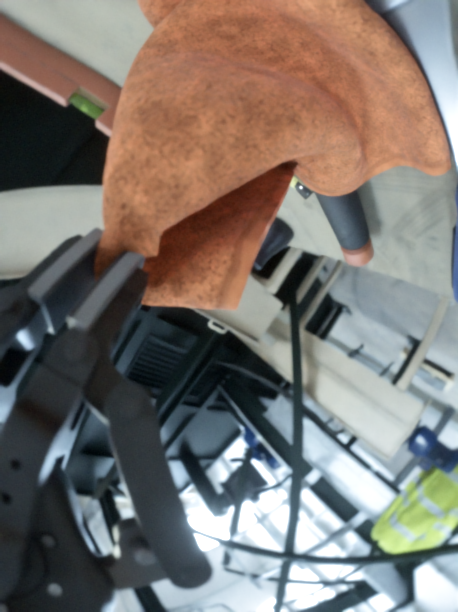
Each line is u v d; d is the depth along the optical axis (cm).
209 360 192.7
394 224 15.8
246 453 188.9
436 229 12.2
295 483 94.8
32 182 96.9
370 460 426.2
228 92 5.1
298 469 98.3
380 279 171.2
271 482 564.3
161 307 180.5
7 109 56.2
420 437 81.2
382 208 15.3
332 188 12.6
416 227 13.9
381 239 19.0
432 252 14.6
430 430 80.5
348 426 110.7
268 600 244.2
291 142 6.7
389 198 13.7
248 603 225.3
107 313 6.0
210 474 712.2
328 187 12.7
